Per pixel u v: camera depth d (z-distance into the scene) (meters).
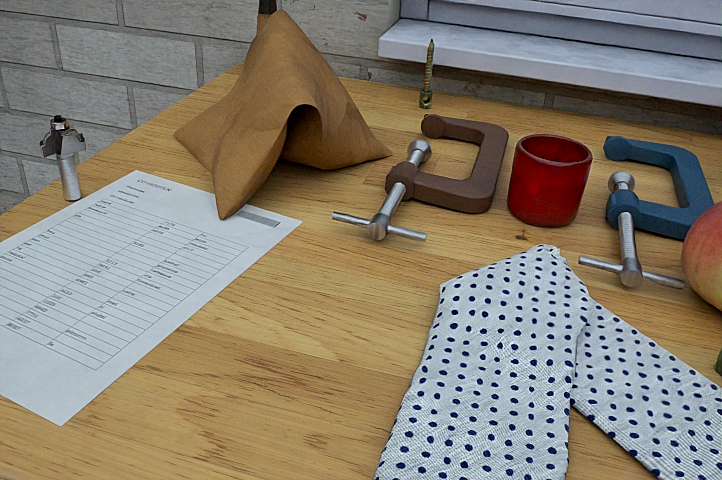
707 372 0.388
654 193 0.588
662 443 0.329
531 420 0.338
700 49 0.745
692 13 0.718
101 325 0.393
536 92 0.763
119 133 0.959
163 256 0.459
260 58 0.557
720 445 0.329
